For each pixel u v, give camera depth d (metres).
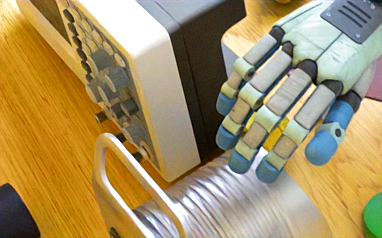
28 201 0.827
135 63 0.692
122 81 0.723
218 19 0.722
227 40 0.920
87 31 0.760
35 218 0.813
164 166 0.784
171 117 0.751
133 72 0.704
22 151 0.868
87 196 0.820
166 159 0.779
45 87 0.919
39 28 0.942
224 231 0.657
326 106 0.585
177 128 0.763
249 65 0.603
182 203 0.668
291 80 0.588
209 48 0.734
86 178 0.834
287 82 0.588
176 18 0.703
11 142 0.878
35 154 0.863
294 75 0.588
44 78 0.928
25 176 0.847
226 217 0.661
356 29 0.605
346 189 0.779
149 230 0.660
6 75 0.940
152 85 0.716
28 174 0.848
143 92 0.716
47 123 0.886
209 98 0.768
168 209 0.591
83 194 0.822
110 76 0.723
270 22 0.927
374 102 0.836
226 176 0.680
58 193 0.828
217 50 0.741
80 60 0.851
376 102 0.836
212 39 0.730
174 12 0.708
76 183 0.832
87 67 0.823
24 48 0.963
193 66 0.733
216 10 0.715
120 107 0.789
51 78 0.926
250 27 0.927
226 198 0.668
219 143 0.611
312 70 0.588
